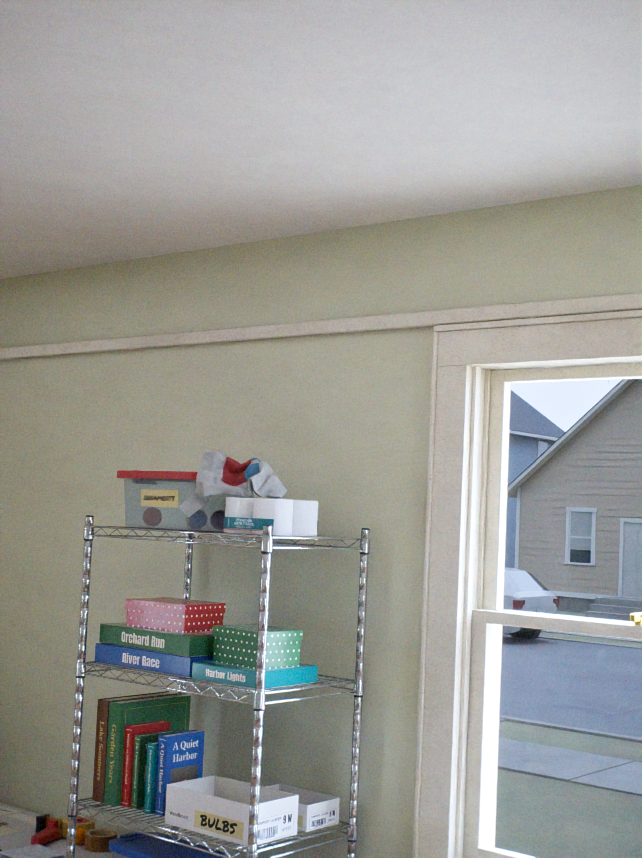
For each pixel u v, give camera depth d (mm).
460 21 2175
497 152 2933
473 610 3413
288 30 2250
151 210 3659
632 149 2862
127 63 2455
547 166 3029
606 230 3202
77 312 4569
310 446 3789
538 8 2105
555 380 3379
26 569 4639
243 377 3996
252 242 4020
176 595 4112
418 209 3505
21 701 4594
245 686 3279
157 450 4230
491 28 2199
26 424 4712
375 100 2607
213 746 3948
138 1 2151
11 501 4733
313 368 3807
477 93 2536
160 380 4249
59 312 4638
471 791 3370
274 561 3845
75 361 4553
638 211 3148
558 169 3050
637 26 2161
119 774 3602
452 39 2258
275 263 3946
